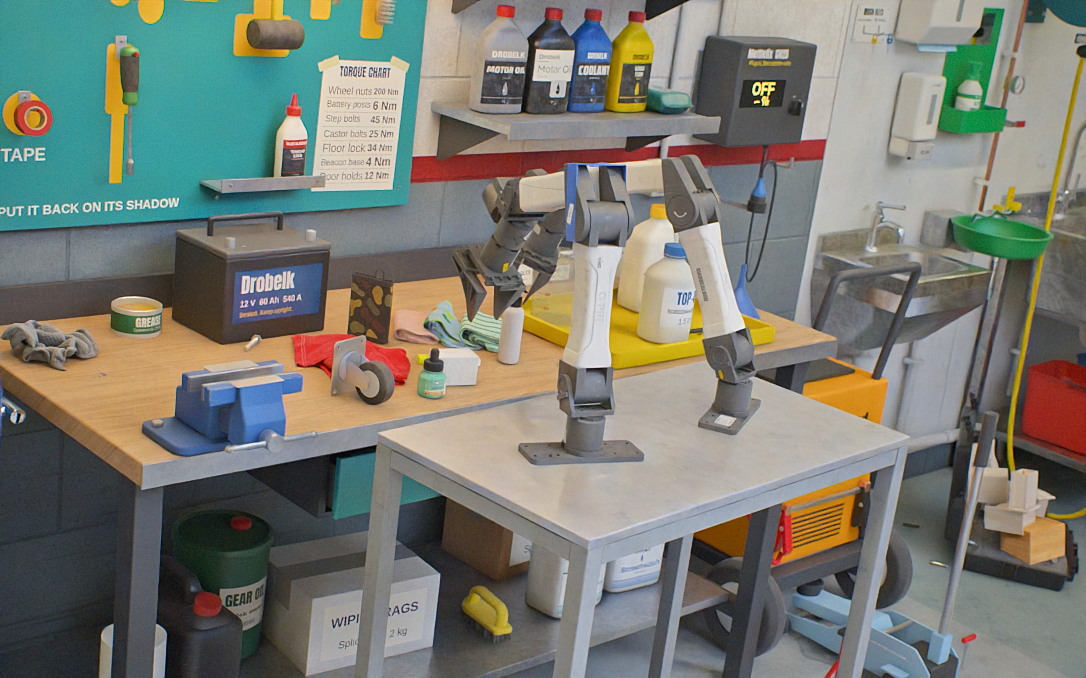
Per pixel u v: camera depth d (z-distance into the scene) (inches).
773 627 150.88
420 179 136.84
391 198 133.77
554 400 109.38
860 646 115.73
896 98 180.84
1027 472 182.21
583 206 95.25
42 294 114.92
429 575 128.03
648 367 123.38
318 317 121.10
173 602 115.04
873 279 173.93
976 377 209.64
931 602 173.12
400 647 128.54
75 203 114.15
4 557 120.45
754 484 98.87
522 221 106.27
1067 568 181.00
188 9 115.56
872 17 172.91
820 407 115.27
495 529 143.00
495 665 128.93
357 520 144.10
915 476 210.48
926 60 182.53
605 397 98.95
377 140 130.85
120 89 113.81
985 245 183.67
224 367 96.03
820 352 137.17
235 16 118.36
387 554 101.38
